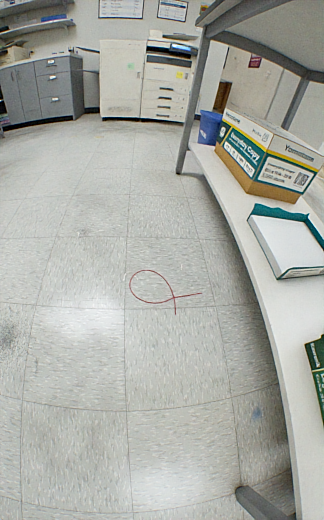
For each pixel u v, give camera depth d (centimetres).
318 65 38.2
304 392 25.4
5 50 93.1
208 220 85.8
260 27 29.9
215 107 374.2
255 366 48.4
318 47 25.8
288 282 41.8
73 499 21.3
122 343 49.8
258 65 203.6
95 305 55.5
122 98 162.2
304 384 26.5
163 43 111.0
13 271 57.8
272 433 35.1
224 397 42.6
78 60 142.5
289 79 156.3
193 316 57.1
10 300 51.3
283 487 23.9
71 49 137.0
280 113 197.3
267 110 219.4
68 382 40.8
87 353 46.6
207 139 106.8
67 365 43.5
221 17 29.7
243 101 282.1
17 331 46.0
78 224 75.0
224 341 52.9
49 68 123.8
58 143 134.1
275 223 51.9
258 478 26.9
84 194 88.1
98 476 26.5
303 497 12.3
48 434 31.0
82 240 70.1
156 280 63.5
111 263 65.4
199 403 41.4
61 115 176.9
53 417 34.1
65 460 27.6
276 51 45.0
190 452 32.8
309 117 149.8
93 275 61.7
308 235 51.8
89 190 90.5
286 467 27.8
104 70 131.8
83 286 58.7
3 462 22.6
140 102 168.5
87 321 52.1
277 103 196.4
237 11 22.3
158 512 21.6
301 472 15.6
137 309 56.6
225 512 21.2
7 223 71.5
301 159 50.0
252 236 50.2
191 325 55.3
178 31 131.1
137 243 72.2
